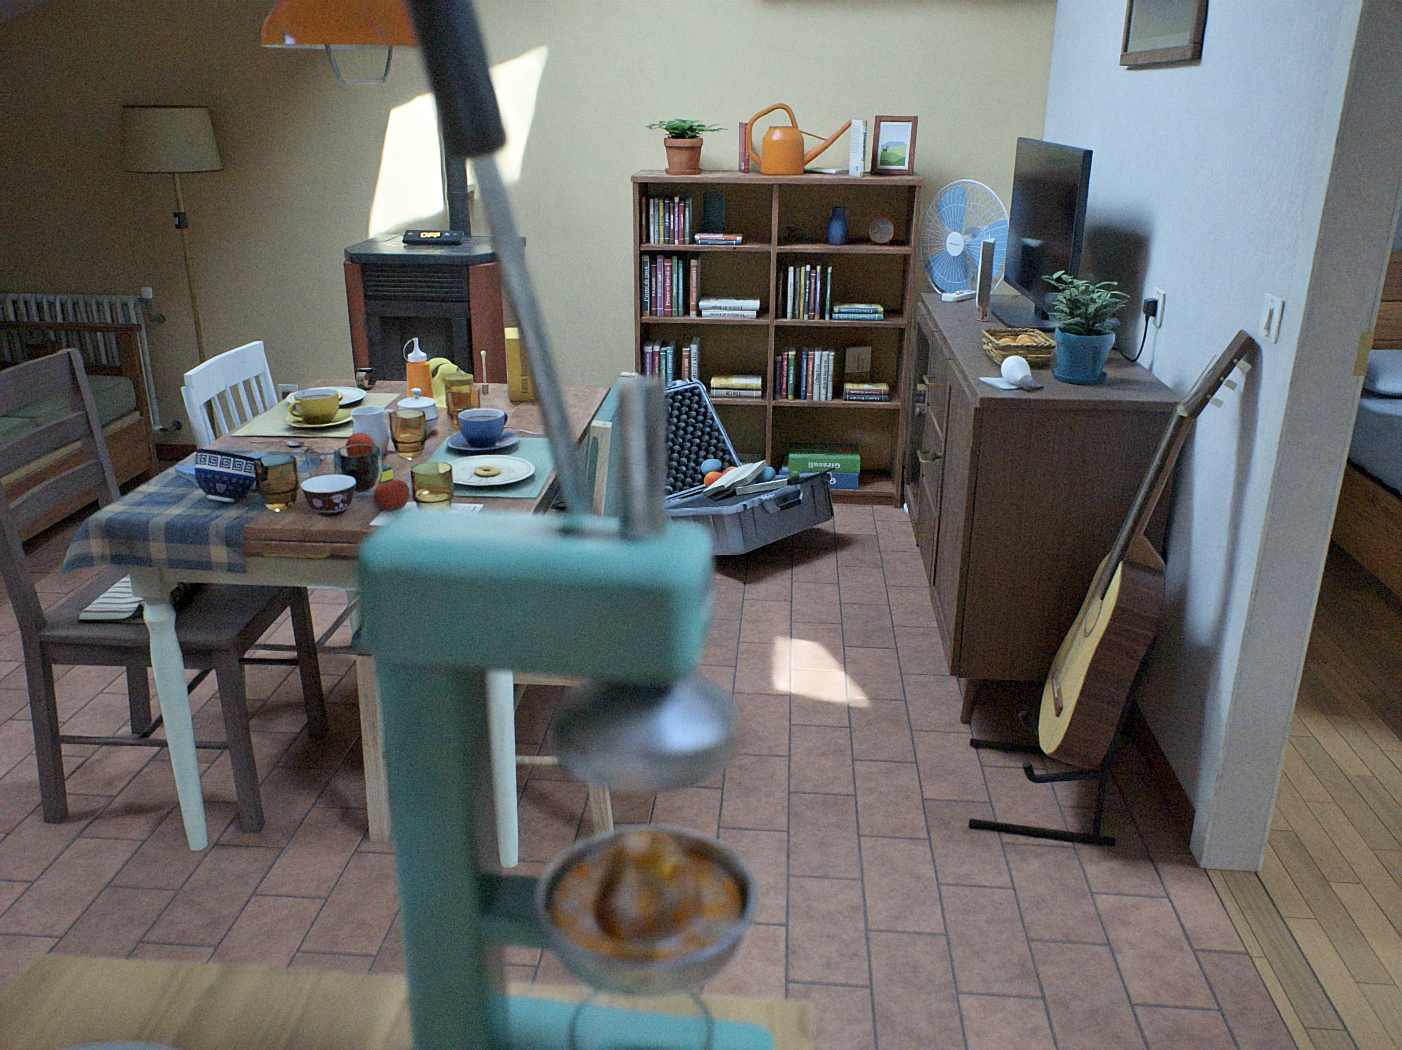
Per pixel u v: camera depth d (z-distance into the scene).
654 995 0.571
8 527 2.307
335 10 2.161
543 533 0.544
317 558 2.189
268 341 4.737
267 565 2.200
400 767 0.578
